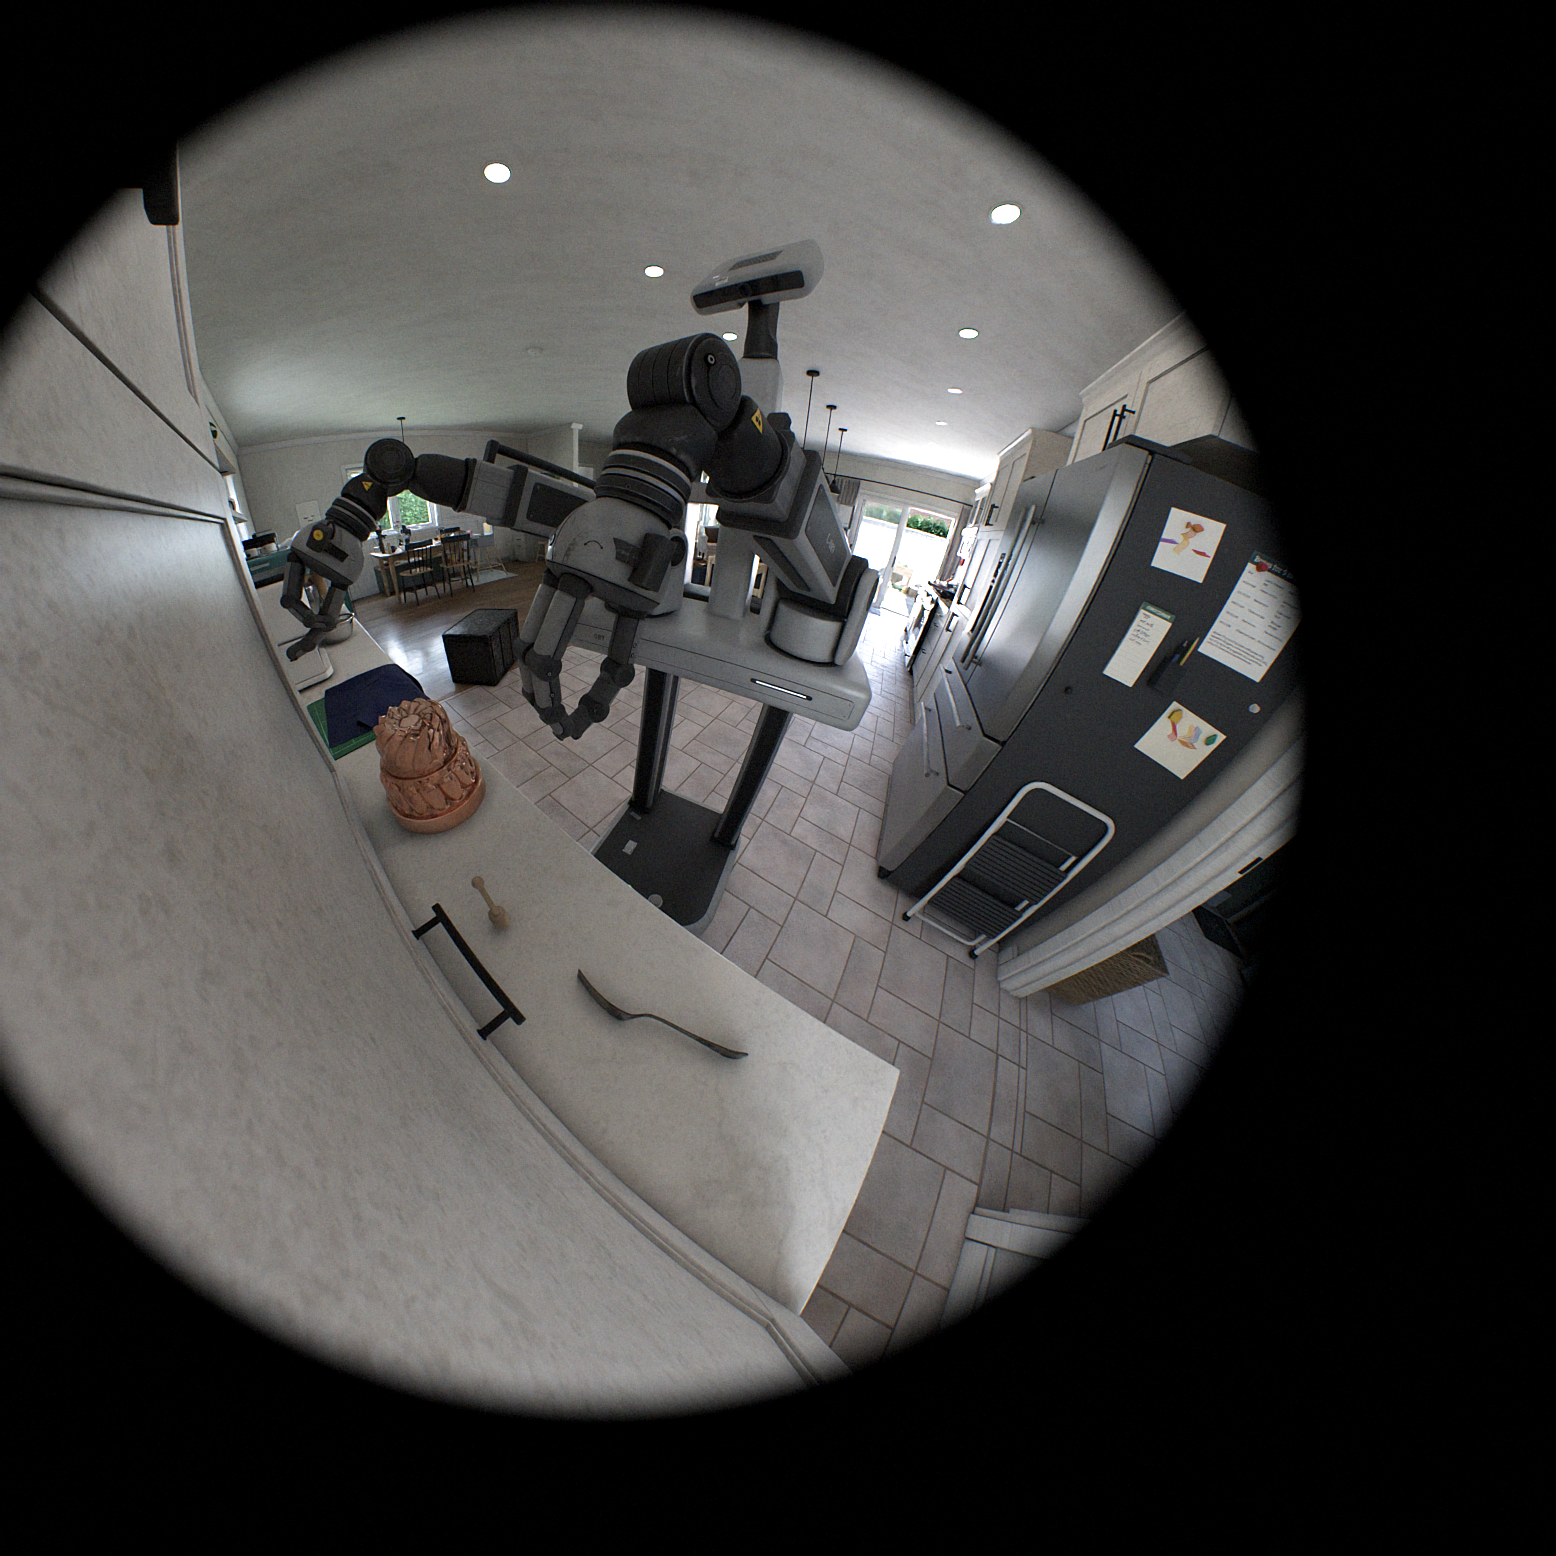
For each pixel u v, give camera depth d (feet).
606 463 0.582
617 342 6.405
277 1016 0.185
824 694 1.567
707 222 2.255
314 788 0.913
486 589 16.115
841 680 1.517
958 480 10.988
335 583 1.051
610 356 7.310
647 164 1.463
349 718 2.133
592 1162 0.470
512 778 5.768
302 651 1.037
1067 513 1.485
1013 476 3.578
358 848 1.110
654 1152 0.537
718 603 2.142
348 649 3.181
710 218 2.175
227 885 0.236
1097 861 1.617
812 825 4.908
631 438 0.536
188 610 0.380
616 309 4.819
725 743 6.652
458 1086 0.402
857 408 7.862
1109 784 1.485
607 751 6.418
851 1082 0.612
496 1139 0.332
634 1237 0.275
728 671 1.816
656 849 3.741
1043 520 1.895
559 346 6.634
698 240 2.630
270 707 0.783
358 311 3.624
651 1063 0.751
